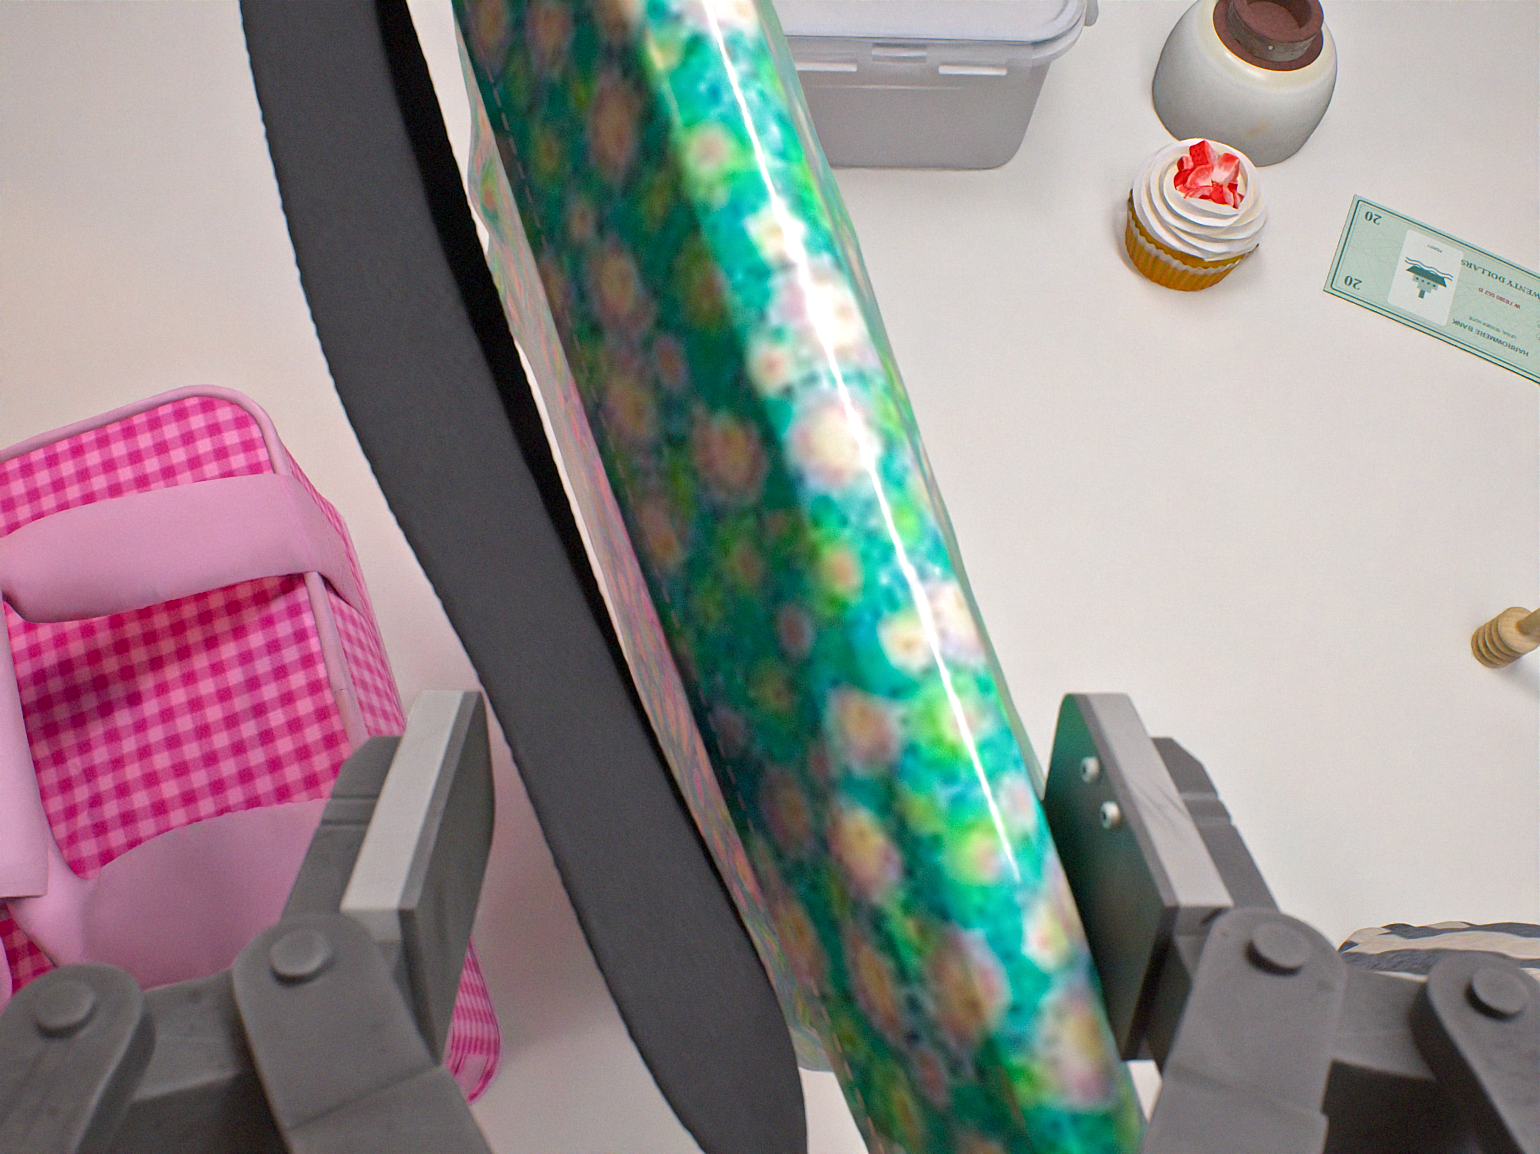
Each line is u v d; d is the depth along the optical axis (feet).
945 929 0.430
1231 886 0.403
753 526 0.462
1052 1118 0.416
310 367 1.890
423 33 2.132
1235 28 1.930
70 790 1.339
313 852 0.401
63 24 2.137
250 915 1.173
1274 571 1.807
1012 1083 0.422
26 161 2.025
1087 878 0.452
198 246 1.965
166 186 2.007
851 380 0.437
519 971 1.583
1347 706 1.735
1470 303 1.981
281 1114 0.298
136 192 2.002
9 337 1.900
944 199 2.030
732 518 0.471
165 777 1.337
